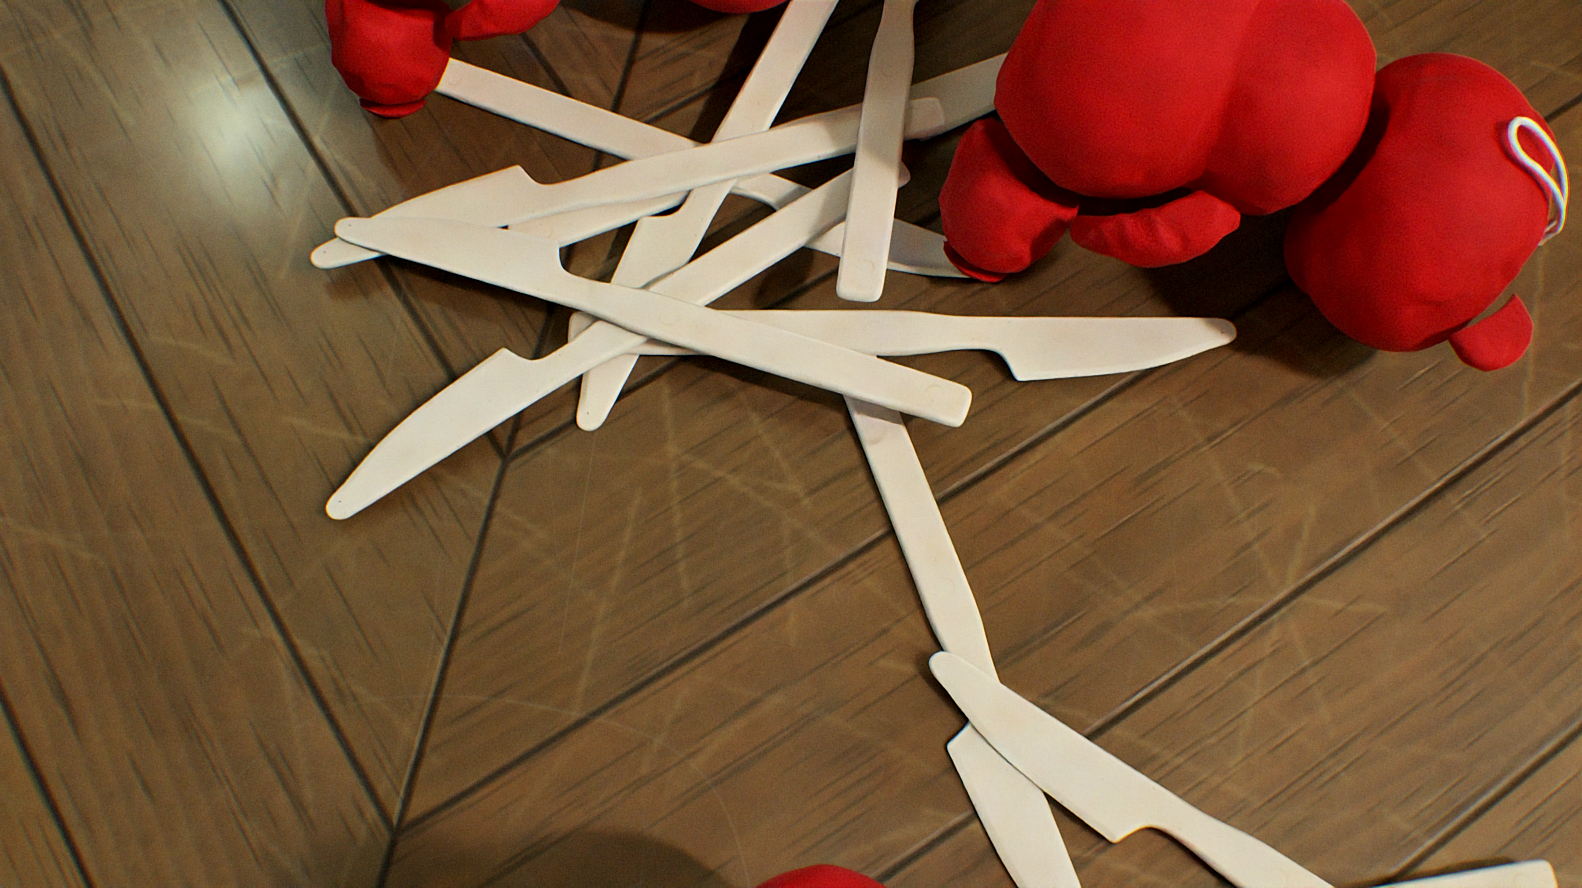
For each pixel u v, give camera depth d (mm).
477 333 448
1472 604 420
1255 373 446
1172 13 375
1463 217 380
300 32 490
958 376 445
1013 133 404
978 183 417
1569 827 396
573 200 451
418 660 410
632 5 495
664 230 453
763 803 397
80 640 411
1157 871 391
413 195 466
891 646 414
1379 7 500
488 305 452
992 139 425
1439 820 396
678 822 395
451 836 392
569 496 429
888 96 459
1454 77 396
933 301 454
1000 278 447
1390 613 418
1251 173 394
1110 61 378
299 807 395
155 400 439
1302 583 422
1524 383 447
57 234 460
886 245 429
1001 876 390
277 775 398
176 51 487
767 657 412
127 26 492
